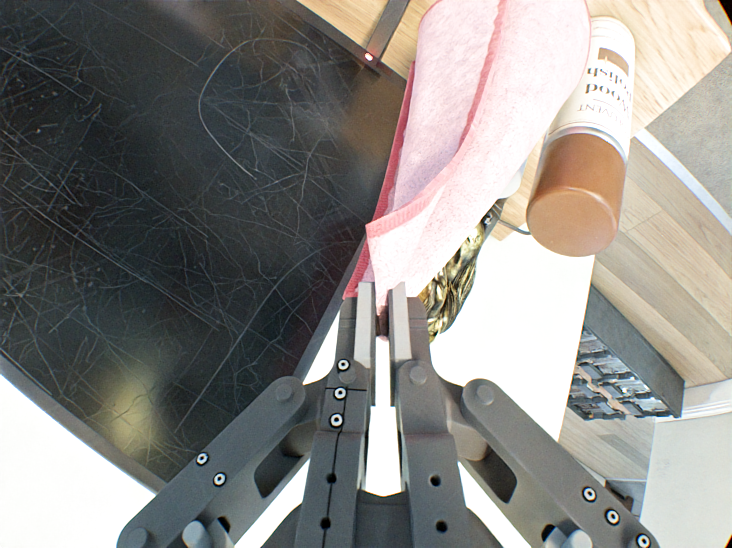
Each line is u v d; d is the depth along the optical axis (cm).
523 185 52.3
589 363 152.4
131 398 25.9
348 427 10.0
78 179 28.8
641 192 102.0
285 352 30.1
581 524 7.8
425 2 40.3
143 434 25.5
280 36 39.0
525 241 67.5
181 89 33.8
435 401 10.4
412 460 8.7
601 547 7.3
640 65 33.7
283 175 34.5
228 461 9.4
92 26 32.9
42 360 24.7
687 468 135.8
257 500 10.3
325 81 39.0
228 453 9.6
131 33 33.9
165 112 32.7
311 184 35.1
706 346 129.2
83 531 38.2
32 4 31.6
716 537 107.1
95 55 32.2
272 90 36.7
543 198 25.3
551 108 20.3
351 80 40.1
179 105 33.3
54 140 29.0
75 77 31.0
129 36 33.8
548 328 63.3
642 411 158.2
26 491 37.5
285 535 8.2
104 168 29.7
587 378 161.8
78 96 30.7
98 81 31.6
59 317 25.8
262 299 30.7
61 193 28.1
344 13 46.0
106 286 27.4
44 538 36.6
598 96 27.1
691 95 76.8
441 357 56.3
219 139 33.6
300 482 46.2
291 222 33.4
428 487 8.2
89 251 27.7
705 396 141.8
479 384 10.7
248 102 35.5
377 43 41.7
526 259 66.4
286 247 32.6
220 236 31.1
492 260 64.2
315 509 8.0
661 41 31.1
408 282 16.1
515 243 66.7
